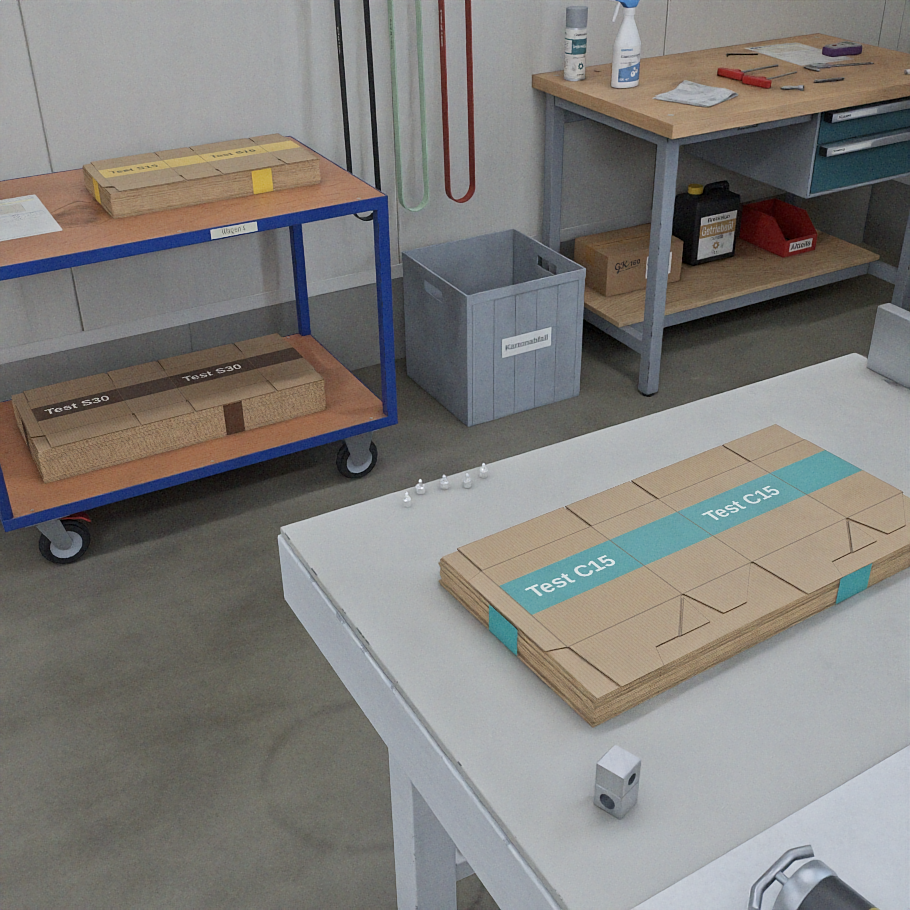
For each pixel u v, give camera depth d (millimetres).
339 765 2248
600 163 3851
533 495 1420
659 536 1273
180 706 2397
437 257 3552
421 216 3604
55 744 2308
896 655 1155
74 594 2731
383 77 3333
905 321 1620
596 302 3700
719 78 3482
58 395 2980
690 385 3610
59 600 2712
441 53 3308
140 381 3042
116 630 2613
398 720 1147
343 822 2126
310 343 3449
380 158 3444
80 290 3177
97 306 3221
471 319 3227
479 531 1354
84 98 2957
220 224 2593
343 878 2018
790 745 1051
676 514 1310
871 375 1686
